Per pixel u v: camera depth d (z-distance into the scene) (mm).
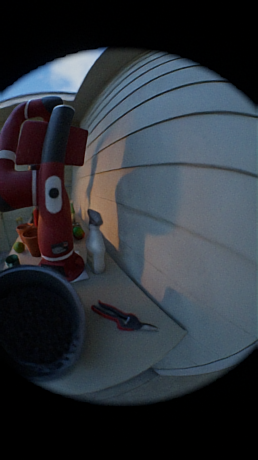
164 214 273
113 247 550
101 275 405
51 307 173
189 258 223
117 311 249
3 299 127
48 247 291
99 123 576
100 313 238
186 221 222
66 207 334
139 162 319
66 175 1590
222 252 156
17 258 336
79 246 583
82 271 389
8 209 222
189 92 90
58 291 224
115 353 136
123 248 474
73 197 1527
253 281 83
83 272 390
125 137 365
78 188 1161
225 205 143
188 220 217
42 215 275
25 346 58
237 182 113
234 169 110
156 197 290
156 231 309
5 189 183
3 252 1224
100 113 551
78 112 960
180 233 244
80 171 1059
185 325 207
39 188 254
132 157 345
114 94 352
